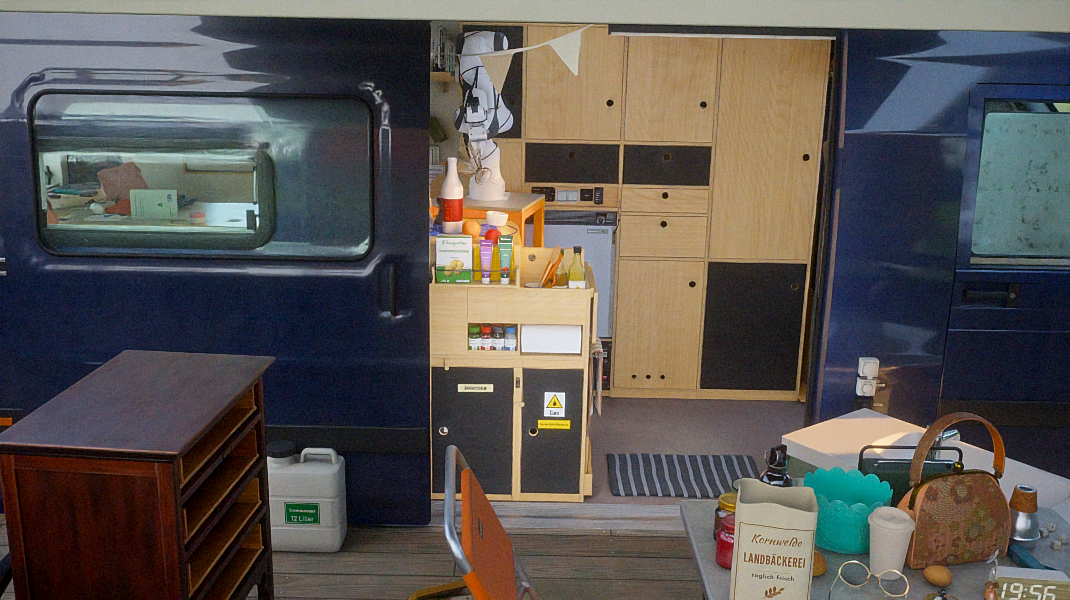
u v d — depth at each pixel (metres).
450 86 5.290
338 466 3.608
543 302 3.840
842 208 3.627
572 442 3.987
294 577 3.476
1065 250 3.732
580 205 4.958
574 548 3.700
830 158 3.692
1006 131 3.639
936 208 3.627
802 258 4.982
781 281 5.012
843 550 2.264
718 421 4.889
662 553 3.678
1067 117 3.627
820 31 3.629
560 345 3.891
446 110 5.336
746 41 4.718
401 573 3.513
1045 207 3.698
